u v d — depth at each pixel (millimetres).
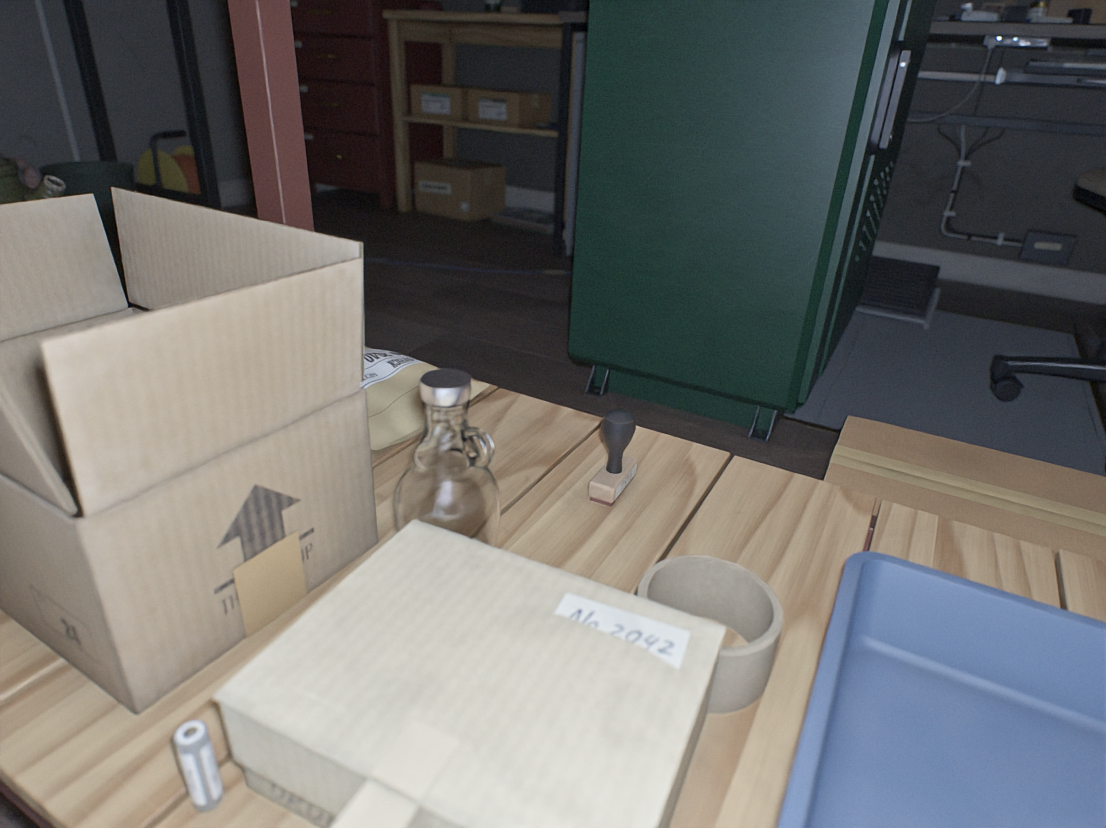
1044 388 1612
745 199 1145
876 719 409
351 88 2834
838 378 1604
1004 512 725
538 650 352
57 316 544
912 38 1209
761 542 560
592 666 344
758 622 447
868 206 1291
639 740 308
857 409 1463
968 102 2225
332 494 475
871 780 374
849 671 440
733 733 399
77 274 552
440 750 299
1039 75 1617
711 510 597
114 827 336
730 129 1115
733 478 644
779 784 372
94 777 358
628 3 1116
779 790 369
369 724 309
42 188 1158
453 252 2432
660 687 335
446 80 3028
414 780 287
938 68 2230
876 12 972
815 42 1016
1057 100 2118
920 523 594
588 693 329
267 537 435
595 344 1385
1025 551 566
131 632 371
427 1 2895
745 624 461
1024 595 518
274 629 453
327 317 419
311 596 481
